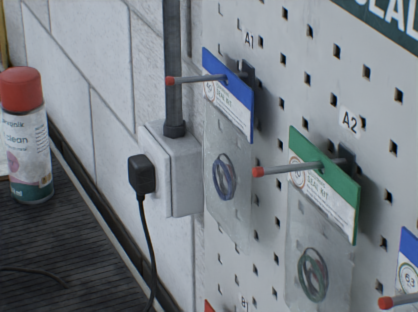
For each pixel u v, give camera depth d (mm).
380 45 672
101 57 1451
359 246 761
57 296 1345
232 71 910
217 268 1060
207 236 1067
